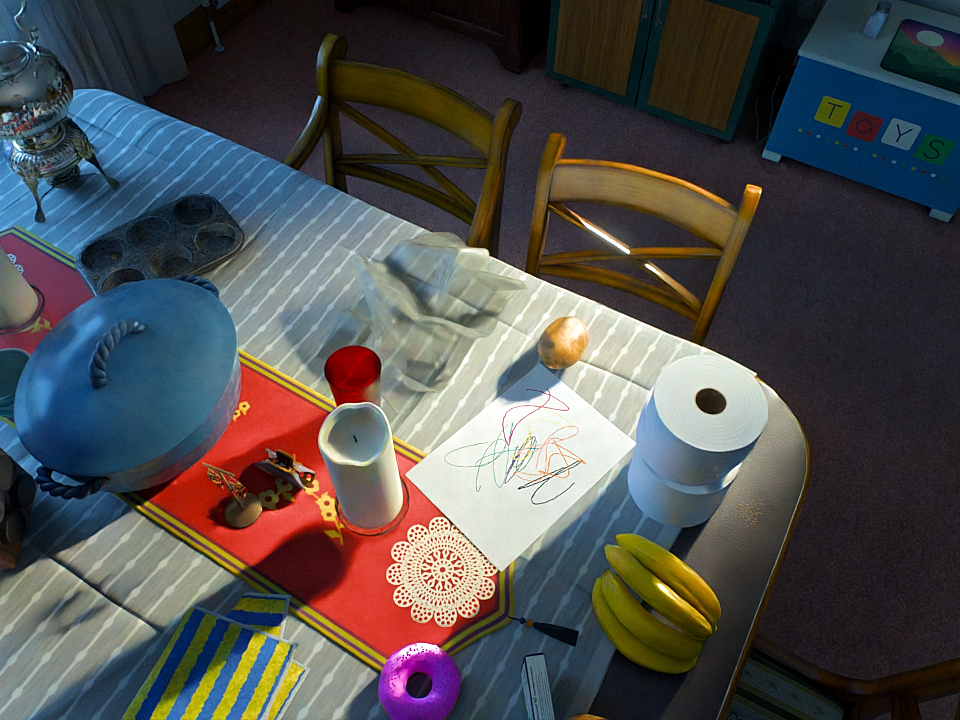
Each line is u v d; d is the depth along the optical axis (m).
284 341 1.352
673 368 1.026
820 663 1.797
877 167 2.534
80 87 2.550
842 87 2.400
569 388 1.300
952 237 2.519
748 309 2.358
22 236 1.483
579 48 2.674
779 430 1.259
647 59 2.577
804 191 2.632
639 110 2.859
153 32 2.742
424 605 1.100
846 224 2.550
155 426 1.099
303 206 1.527
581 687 1.043
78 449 1.082
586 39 2.634
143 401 1.106
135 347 1.147
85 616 1.094
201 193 1.514
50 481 1.090
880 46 2.367
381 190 2.632
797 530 1.974
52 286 1.416
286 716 1.023
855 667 1.793
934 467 2.071
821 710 1.309
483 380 1.309
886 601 1.876
